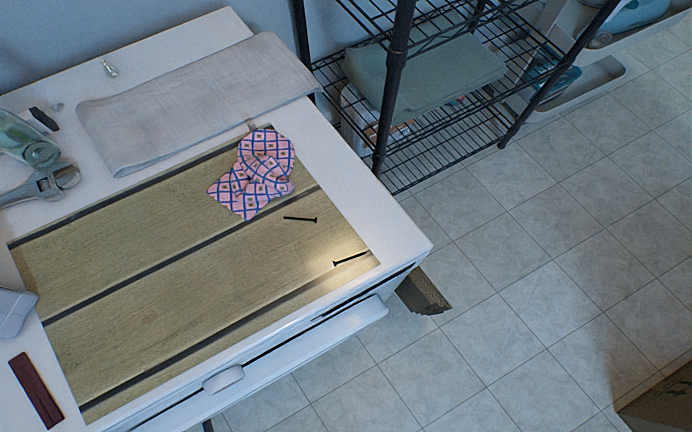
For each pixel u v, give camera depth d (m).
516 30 1.523
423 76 1.036
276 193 0.526
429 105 1.010
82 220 0.539
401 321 1.306
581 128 1.565
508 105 1.607
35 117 0.554
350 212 0.541
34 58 0.725
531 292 1.336
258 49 0.630
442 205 1.453
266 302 0.497
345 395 1.228
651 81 1.642
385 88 0.725
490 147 1.538
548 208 1.444
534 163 1.511
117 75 0.627
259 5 0.869
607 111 1.592
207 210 0.542
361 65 0.993
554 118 1.582
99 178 0.564
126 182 0.561
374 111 1.116
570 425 1.192
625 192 1.464
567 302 1.323
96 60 0.640
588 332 1.288
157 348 0.478
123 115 0.589
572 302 1.323
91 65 0.637
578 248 1.389
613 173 1.492
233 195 0.546
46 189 0.542
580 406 1.211
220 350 0.477
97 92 0.617
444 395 1.225
